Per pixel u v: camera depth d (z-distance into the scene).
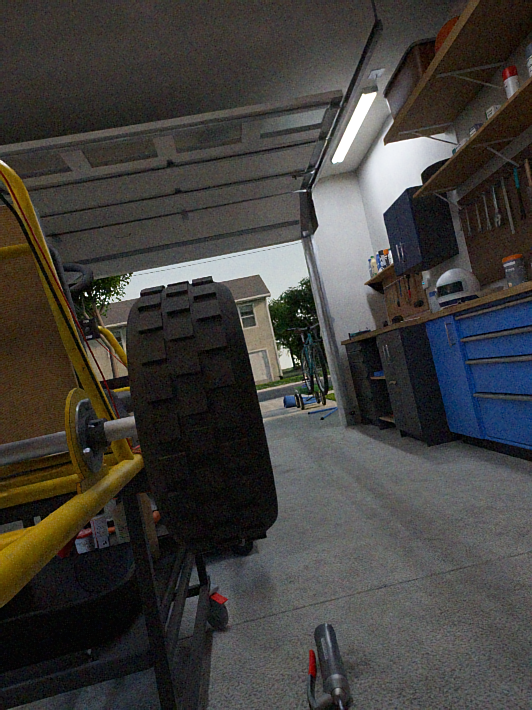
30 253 0.785
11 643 0.957
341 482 3.010
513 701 1.029
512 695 1.045
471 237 3.357
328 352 5.315
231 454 0.474
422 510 2.231
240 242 5.220
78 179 3.729
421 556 1.767
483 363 2.811
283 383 23.241
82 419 0.601
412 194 3.596
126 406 1.182
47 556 0.414
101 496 0.585
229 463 0.476
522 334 2.396
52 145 3.200
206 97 3.469
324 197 5.413
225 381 0.476
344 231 5.409
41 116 3.306
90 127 3.542
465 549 1.753
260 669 1.307
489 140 2.706
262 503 0.512
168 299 0.537
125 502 0.851
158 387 0.473
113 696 1.337
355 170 5.435
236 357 0.494
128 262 5.118
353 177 5.447
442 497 2.352
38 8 2.462
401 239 3.868
